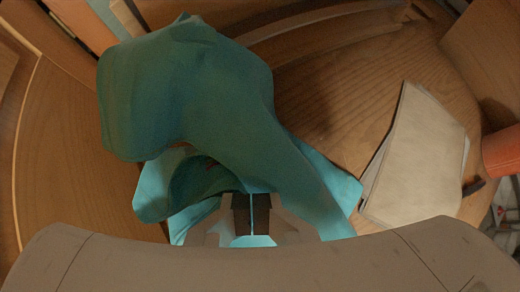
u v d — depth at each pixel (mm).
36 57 71
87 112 188
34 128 78
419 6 263
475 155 200
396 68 229
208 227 67
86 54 199
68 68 146
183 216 167
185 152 126
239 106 70
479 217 179
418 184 188
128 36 197
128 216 203
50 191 89
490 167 181
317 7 236
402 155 196
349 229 121
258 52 214
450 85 226
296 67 227
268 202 89
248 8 161
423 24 261
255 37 160
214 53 53
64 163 121
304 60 224
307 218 110
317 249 51
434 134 201
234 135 84
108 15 139
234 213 82
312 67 227
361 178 194
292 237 65
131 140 55
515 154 123
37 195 70
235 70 62
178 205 148
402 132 202
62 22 104
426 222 60
